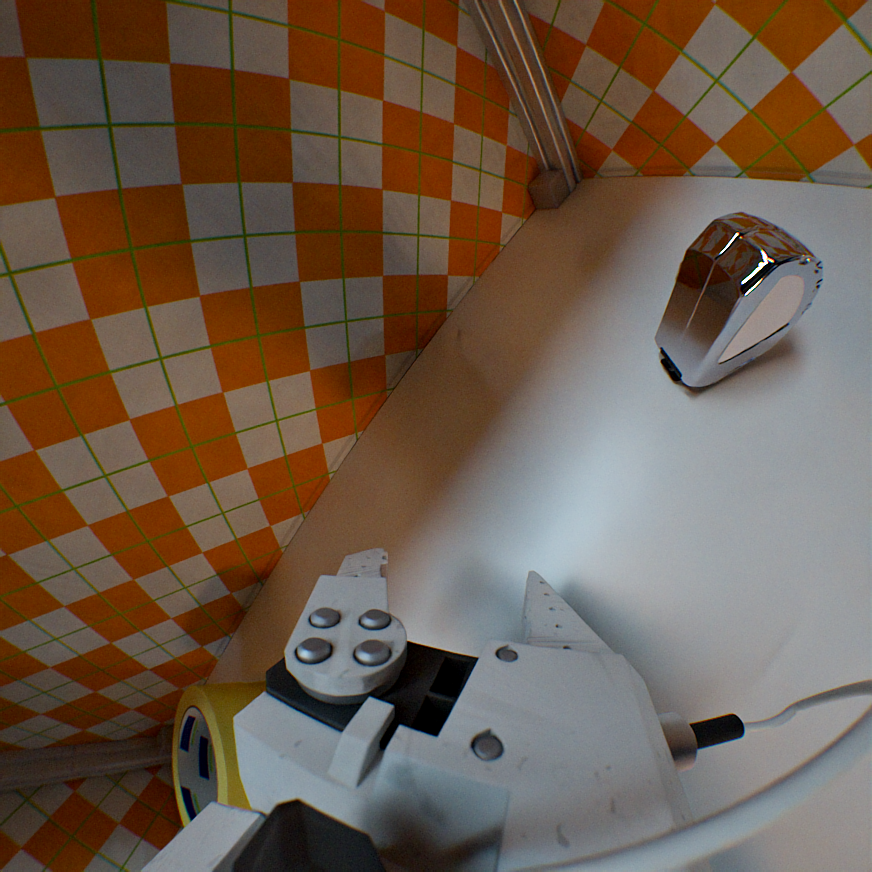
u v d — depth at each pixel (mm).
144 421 151
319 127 135
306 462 241
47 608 136
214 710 132
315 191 154
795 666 67
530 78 161
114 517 155
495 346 218
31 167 66
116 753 199
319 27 101
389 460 232
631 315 166
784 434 98
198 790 126
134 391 141
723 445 114
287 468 232
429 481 203
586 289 192
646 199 191
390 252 204
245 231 143
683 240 161
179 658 230
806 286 74
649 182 196
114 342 124
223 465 197
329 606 58
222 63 90
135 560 174
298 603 227
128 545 168
